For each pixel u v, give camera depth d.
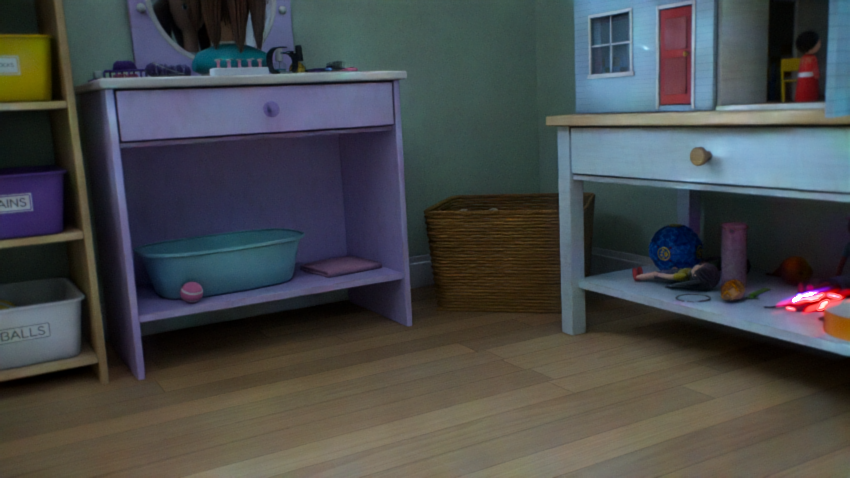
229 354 1.893
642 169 1.644
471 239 2.110
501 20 2.522
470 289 2.289
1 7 1.867
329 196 2.265
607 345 1.815
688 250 1.824
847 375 1.562
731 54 1.554
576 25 1.852
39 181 1.625
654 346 1.792
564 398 1.511
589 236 2.216
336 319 2.155
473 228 2.235
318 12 2.231
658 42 1.647
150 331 2.098
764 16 1.584
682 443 1.296
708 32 1.541
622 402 1.478
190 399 1.609
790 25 1.766
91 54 1.968
